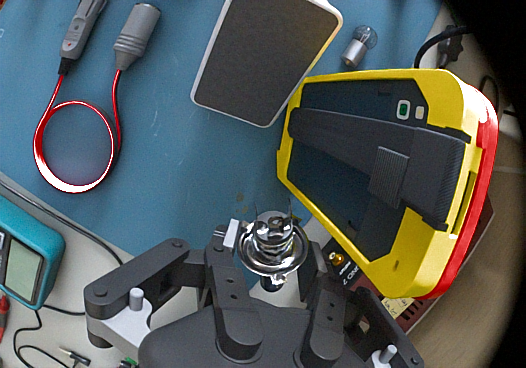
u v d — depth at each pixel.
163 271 0.112
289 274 0.282
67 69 0.181
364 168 0.102
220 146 0.228
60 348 0.301
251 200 0.247
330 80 0.140
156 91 0.207
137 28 0.165
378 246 0.096
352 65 0.198
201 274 0.130
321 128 0.143
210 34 0.192
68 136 0.213
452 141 0.052
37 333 0.298
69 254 0.256
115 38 0.186
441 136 0.056
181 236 0.255
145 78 0.202
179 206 0.244
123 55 0.175
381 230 0.095
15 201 0.231
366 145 0.101
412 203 0.069
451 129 0.053
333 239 0.255
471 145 0.055
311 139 0.156
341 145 0.121
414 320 0.239
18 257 0.213
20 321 0.289
